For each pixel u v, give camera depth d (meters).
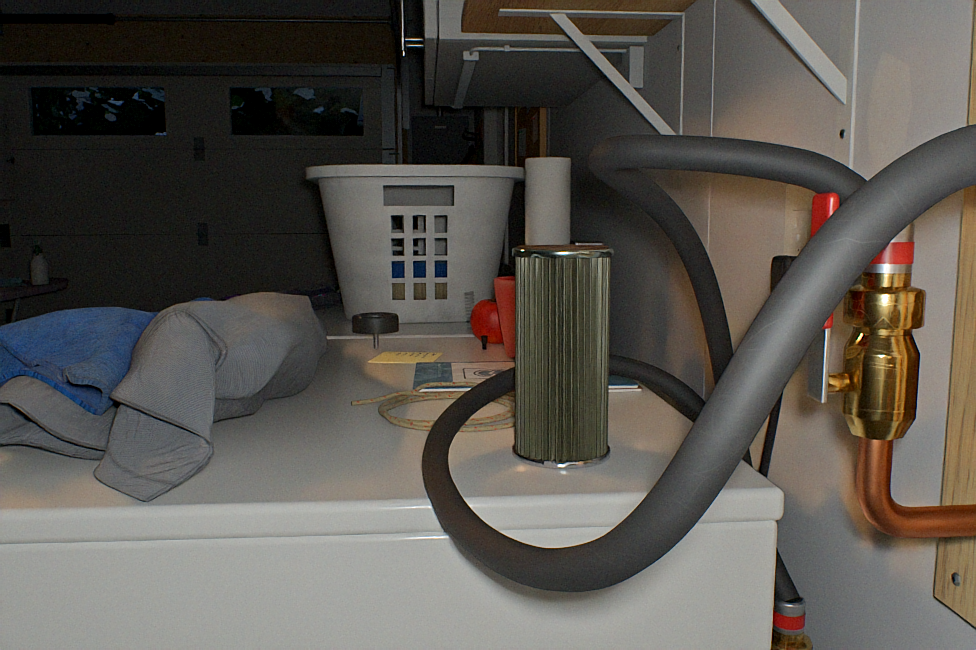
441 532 0.490
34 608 0.474
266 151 5.119
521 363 0.556
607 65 1.008
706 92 0.923
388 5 5.115
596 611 0.502
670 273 1.074
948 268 0.499
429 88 1.589
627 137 0.400
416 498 0.490
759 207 0.784
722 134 0.878
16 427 0.576
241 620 0.485
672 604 0.506
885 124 0.565
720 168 0.378
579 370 0.545
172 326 0.577
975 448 0.447
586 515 0.494
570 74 1.427
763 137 0.772
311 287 1.694
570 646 0.504
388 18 5.042
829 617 0.654
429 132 5.118
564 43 1.175
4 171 3.693
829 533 0.653
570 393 0.541
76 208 5.070
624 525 0.263
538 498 0.492
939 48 0.503
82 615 0.477
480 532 0.390
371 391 0.796
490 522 0.490
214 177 5.113
